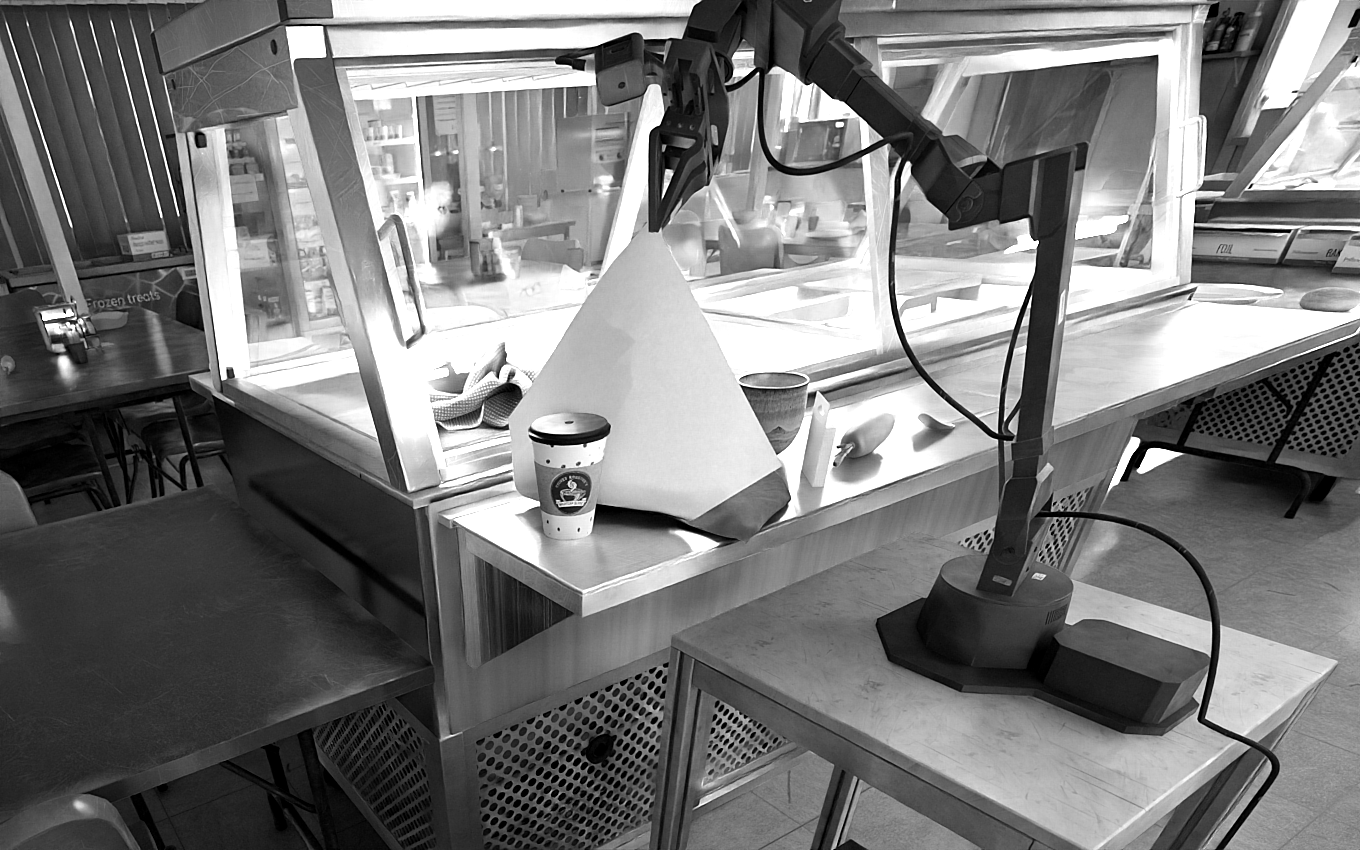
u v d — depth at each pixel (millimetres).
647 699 1482
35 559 1322
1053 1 1212
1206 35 4984
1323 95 2480
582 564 801
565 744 1307
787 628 952
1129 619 913
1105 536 2798
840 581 1037
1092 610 934
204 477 4073
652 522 873
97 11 4546
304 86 794
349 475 1052
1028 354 717
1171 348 1290
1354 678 2048
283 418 1204
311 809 1397
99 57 4667
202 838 1879
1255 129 3067
